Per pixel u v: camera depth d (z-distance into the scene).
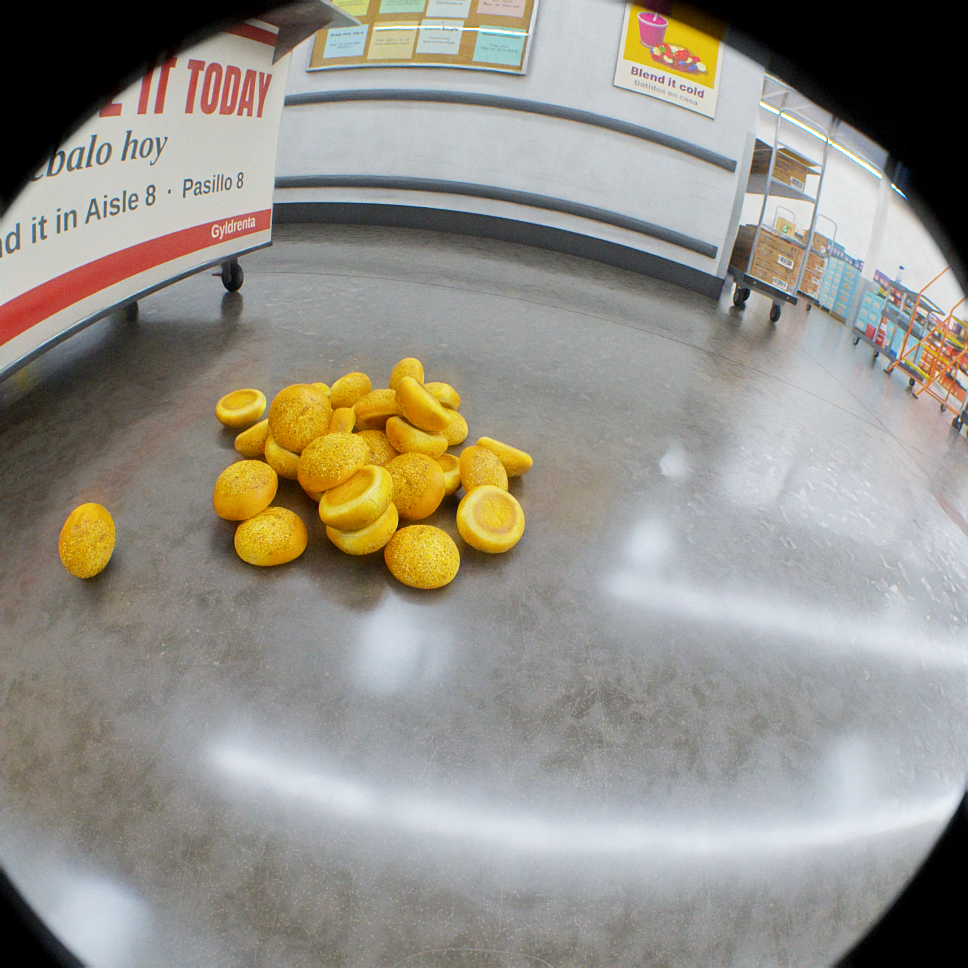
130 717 0.329
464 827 0.319
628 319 1.488
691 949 0.245
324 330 1.003
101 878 0.222
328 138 2.276
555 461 0.701
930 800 0.315
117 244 0.643
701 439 0.855
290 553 0.477
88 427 0.633
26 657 0.335
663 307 1.836
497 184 2.402
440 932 0.257
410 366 0.643
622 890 0.287
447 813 0.326
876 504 0.839
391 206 2.563
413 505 0.536
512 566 0.529
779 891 0.273
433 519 0.568
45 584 0.402
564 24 1.591
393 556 0.482
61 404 0.685
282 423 0.517
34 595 0.388
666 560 0.572
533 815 0.332
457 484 0.575
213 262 0.982
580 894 0.285
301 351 0.900
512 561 0.535
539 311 1.342
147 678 0.360
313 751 0.347
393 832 0.309
